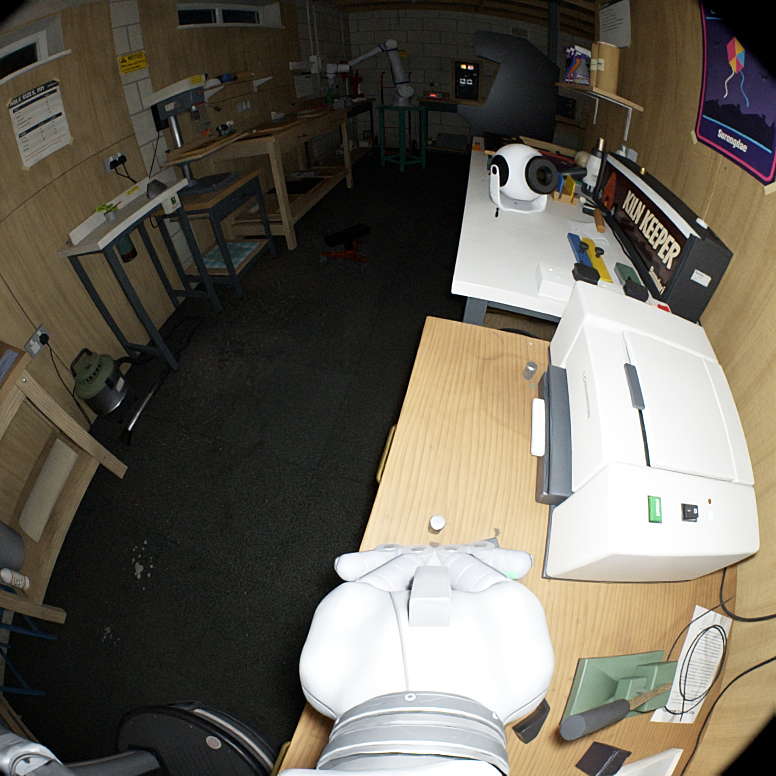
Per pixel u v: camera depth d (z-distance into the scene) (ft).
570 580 0.980
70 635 2.727
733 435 0.742
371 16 7.942
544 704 0.671
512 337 1.745
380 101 11.883
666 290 1.528
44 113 1.894
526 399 1.504
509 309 1.949
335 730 0.232
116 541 3.747
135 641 2.901
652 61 1.076
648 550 0.614
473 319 2.088
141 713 1.761
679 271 1.353
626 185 1.995
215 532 3.895
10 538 2.565
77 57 1.659
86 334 4.535
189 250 6.593
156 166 4.748
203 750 1.617
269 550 3.759
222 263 6.568
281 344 5.765
